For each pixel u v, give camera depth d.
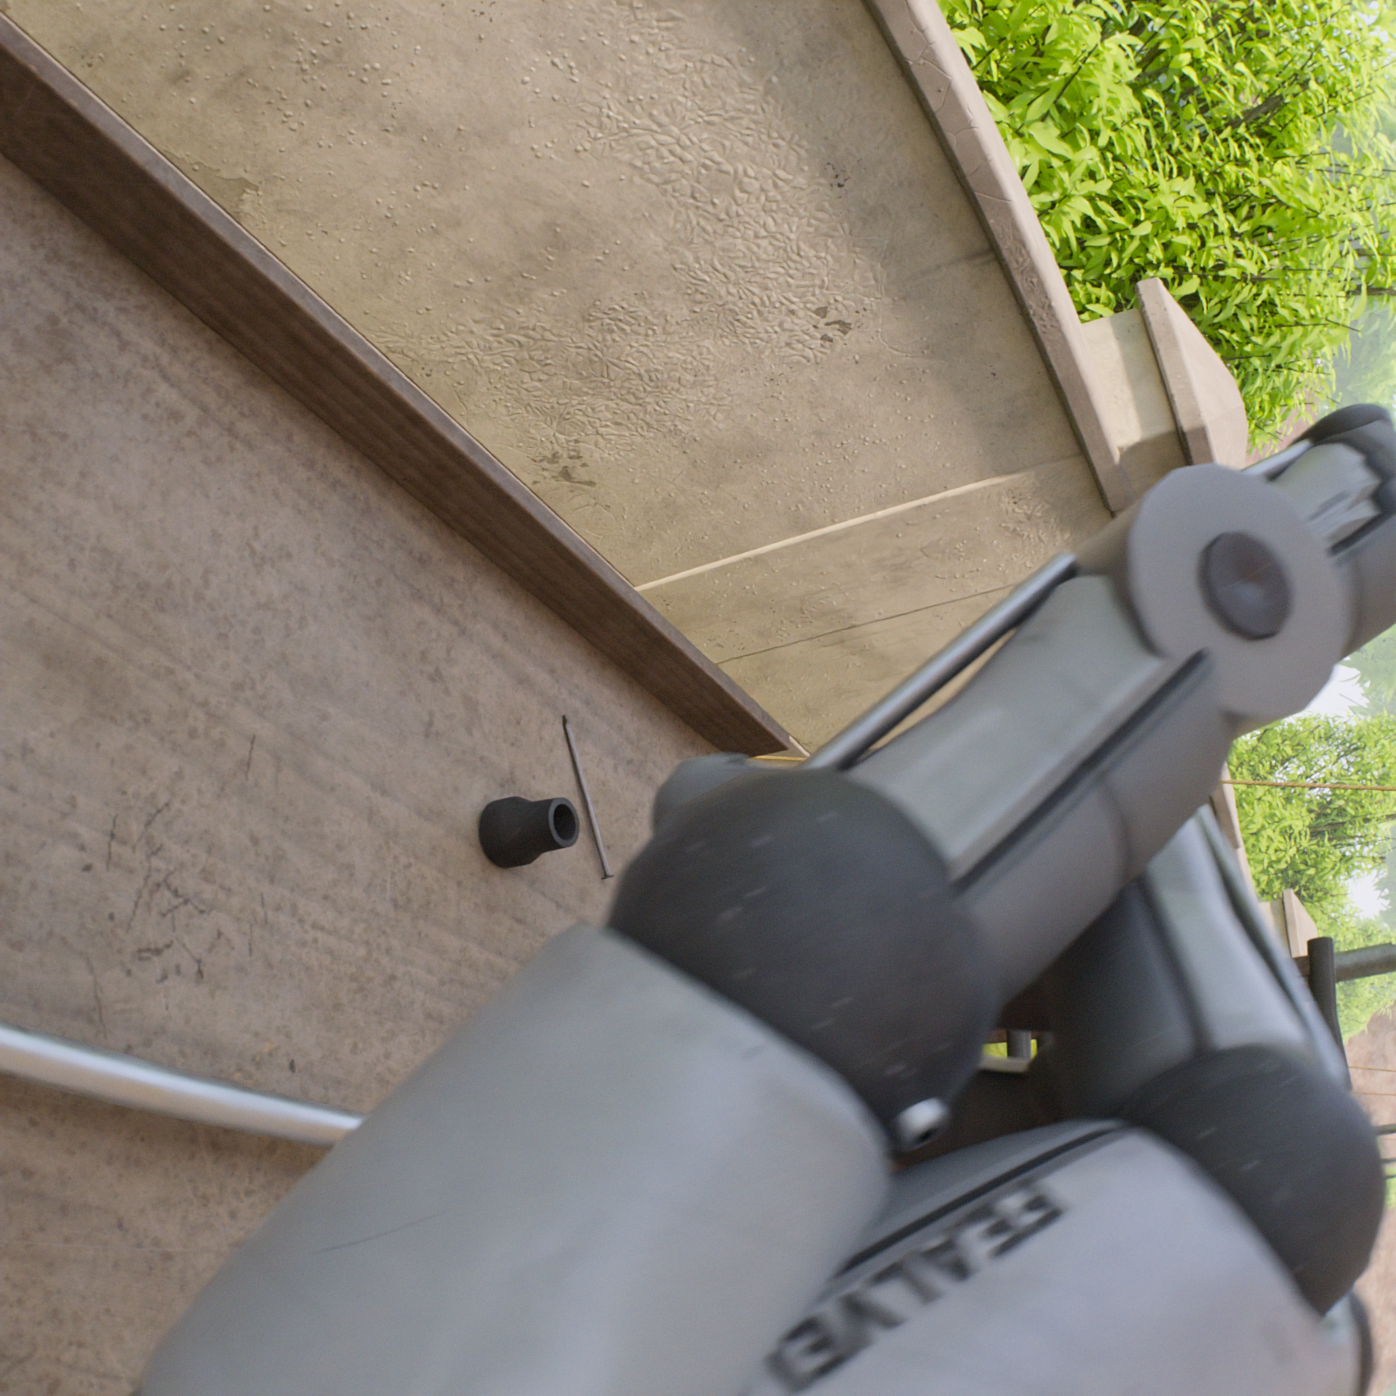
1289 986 0.063
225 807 0.439
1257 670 0.060
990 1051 3.979
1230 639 0.060
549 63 1.129
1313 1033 0.058
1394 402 16.043
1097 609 0.062
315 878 0.475
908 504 1.798
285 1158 0.421
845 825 0.053
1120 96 2.781
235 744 0.451
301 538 0.509
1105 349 1.714
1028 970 0.056
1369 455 0.068
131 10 1.031
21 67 0.341
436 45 1.106
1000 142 1.320
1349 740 8.558
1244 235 3.177
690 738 0.802
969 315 1.433
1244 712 0.059
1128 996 0.059
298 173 1.265
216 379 0.477
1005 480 1.718
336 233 1.355
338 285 1.437
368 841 0.508
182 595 0.441
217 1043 0.407
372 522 0.556
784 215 1.312
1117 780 0.056
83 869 0.373
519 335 1.519
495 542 0.621
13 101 0.355
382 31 1.087
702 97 1.165
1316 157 3.161
